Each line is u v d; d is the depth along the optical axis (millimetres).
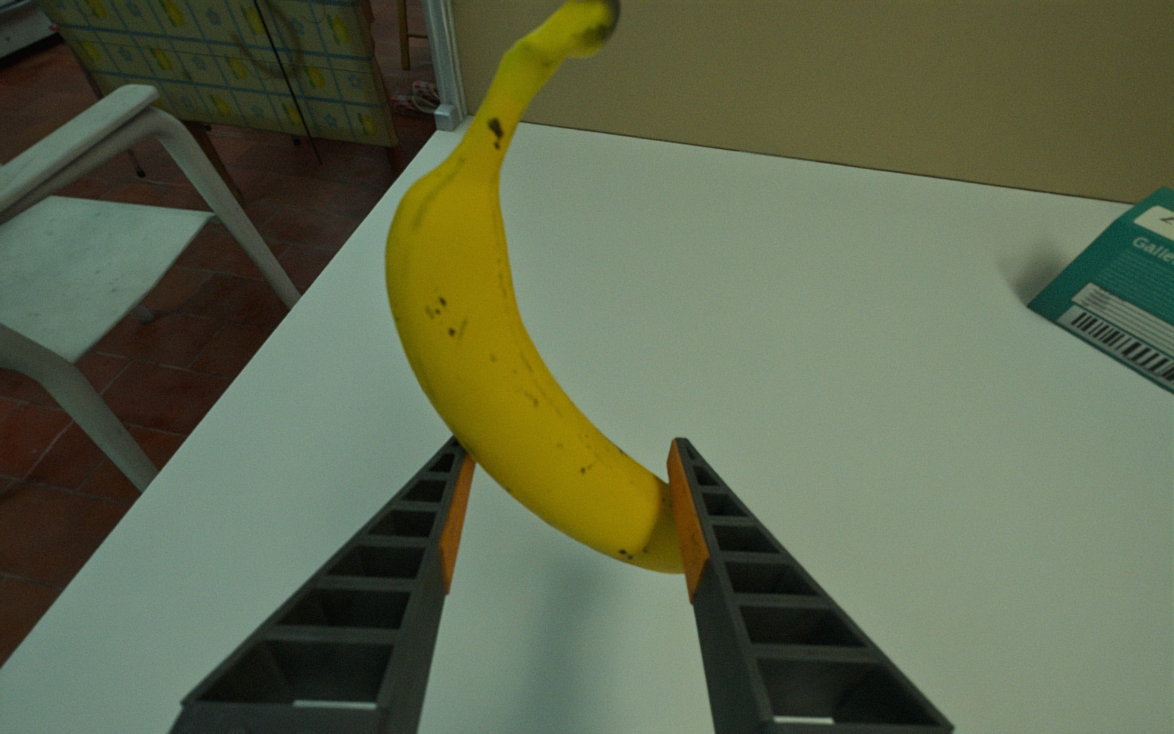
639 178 459
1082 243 412
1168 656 229
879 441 295
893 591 244
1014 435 299
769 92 445
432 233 112
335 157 1905
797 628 117
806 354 335
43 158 660
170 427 1183
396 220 115
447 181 111
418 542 120
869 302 366
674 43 433
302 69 1150
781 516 266
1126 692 220
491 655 225
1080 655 229
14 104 2113
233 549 251
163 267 910
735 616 108
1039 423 305
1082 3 356
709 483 151
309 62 1133
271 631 99
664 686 219
